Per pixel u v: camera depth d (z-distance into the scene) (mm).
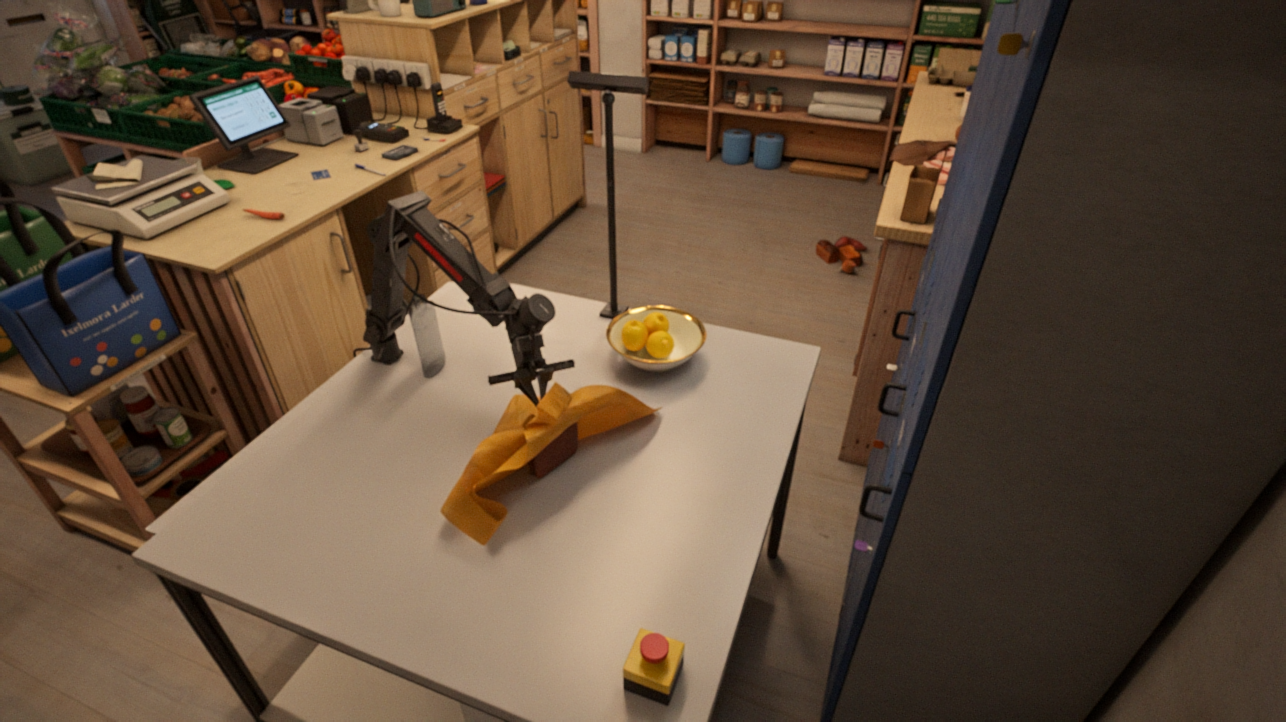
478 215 2833
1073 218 785
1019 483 1008
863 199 4234
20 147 4303
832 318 3140
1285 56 641
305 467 1315
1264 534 891
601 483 1280
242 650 1827
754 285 3384
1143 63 683
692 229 3896
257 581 1107
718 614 1057
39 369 1628
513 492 1262
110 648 1833
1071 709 1229
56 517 2103
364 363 1585
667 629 1037
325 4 5294
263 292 1923
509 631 1035
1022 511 1033
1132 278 797
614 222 1602
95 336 1640
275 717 1459
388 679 1526
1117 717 1161
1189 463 894
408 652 1008
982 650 1230
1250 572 901
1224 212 727
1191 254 760
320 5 5253
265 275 1917
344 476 1295
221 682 1756
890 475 1227
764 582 1996
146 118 3449
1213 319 789
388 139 2510
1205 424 858
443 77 2832
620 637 1027
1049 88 724
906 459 1062
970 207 972
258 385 2011
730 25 4211
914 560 1171
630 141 4884
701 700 950
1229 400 832
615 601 1076
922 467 1057
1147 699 1080
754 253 3658
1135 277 795
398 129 2524
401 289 1475
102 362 1674
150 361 1766
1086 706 1210
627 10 4401
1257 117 673
